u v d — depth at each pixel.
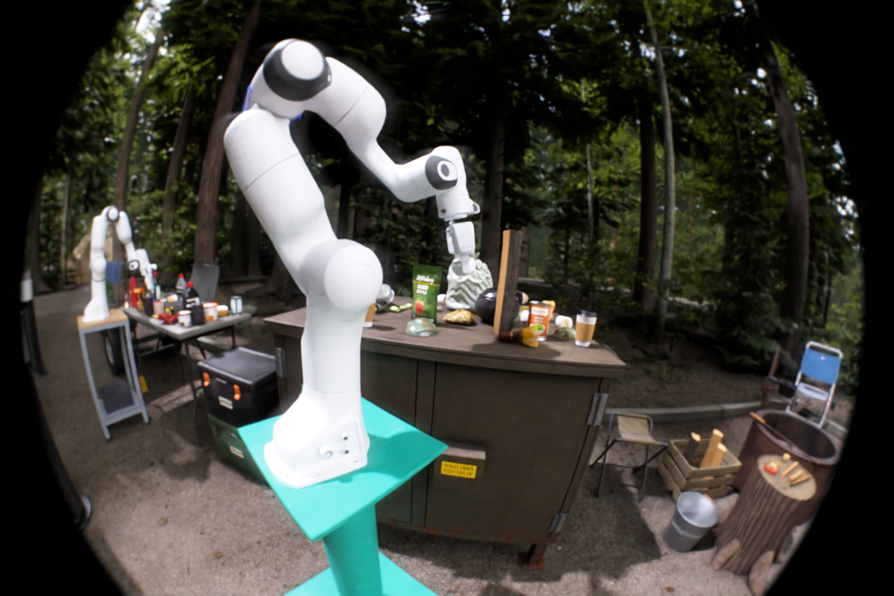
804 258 2.366
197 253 4.340
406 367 0.777
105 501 0.477
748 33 2.139
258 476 1.138
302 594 0.614
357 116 0.438
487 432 0.768
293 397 0.860
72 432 0.628
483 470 0.788
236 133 0.283
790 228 2.636
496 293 0.998
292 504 0.333
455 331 0.886
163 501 0.718
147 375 1.691
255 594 0.544
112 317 0.967
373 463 0.472
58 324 1.701
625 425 1.333
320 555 0.821
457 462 0.722
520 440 0.756
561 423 0.731
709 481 0.952
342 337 0.429
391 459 0.491
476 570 0.849
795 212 2.438
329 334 0.416
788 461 0.528
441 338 0.794
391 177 0.652
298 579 0.679
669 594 0.527
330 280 0.356
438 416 0.783
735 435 1.478
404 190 0.653
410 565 0.858
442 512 0.836
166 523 0.623
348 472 0.436
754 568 0.361
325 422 0.432
